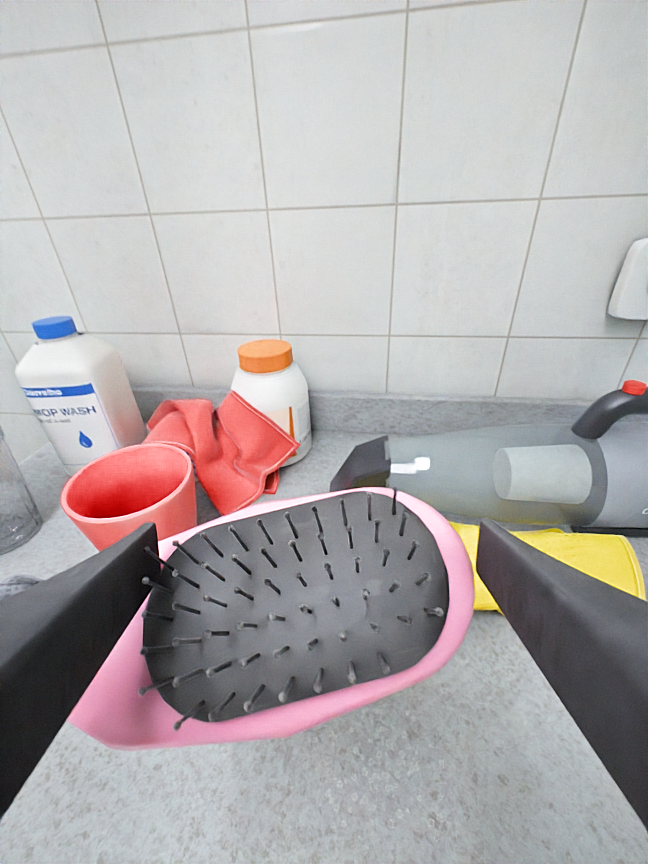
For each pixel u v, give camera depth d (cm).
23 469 50.3
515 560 9.3
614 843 19.8
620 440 33.2
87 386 41.7
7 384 63.2
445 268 43.9
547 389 50.0
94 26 36.9
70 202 46.1
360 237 43.5
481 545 11.2
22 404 65.1
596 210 38.9
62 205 46.4
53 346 41.0
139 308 52.3
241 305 49.9
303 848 20.1
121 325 54.1
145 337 54.6
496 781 22.0
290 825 20.8
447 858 19.6
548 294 43.8
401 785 22.0
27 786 22.6
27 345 58.3
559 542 32.0
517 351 47.9
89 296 52.4
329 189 41.4
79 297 52.7
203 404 44.5
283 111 38.3
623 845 19.7
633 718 5.8
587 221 39.5
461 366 50.0
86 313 53.9
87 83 39.5
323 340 50.9
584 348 46.5
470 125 36.8
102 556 9.0
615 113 34.8
